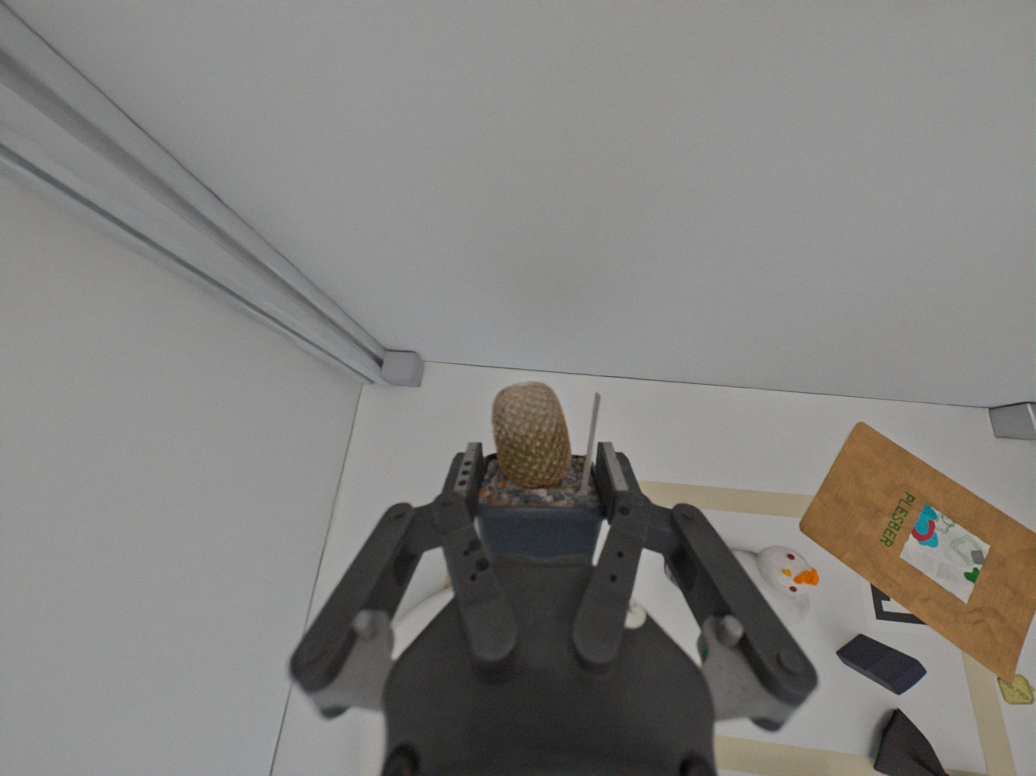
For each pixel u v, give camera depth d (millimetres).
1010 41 100
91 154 138
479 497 160
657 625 93
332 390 376
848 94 116
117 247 179
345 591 101
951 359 298
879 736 326
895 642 347
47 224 154
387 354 410
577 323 300
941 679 338
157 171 162
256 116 144
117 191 147
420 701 78
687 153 142
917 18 97
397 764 70
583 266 221
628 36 107
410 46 115
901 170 140
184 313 215
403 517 126
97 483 179
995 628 347
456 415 424
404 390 434
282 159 164
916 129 125
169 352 208
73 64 131
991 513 377
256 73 128
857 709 332
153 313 198
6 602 151
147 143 157
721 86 118
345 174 169
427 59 118
